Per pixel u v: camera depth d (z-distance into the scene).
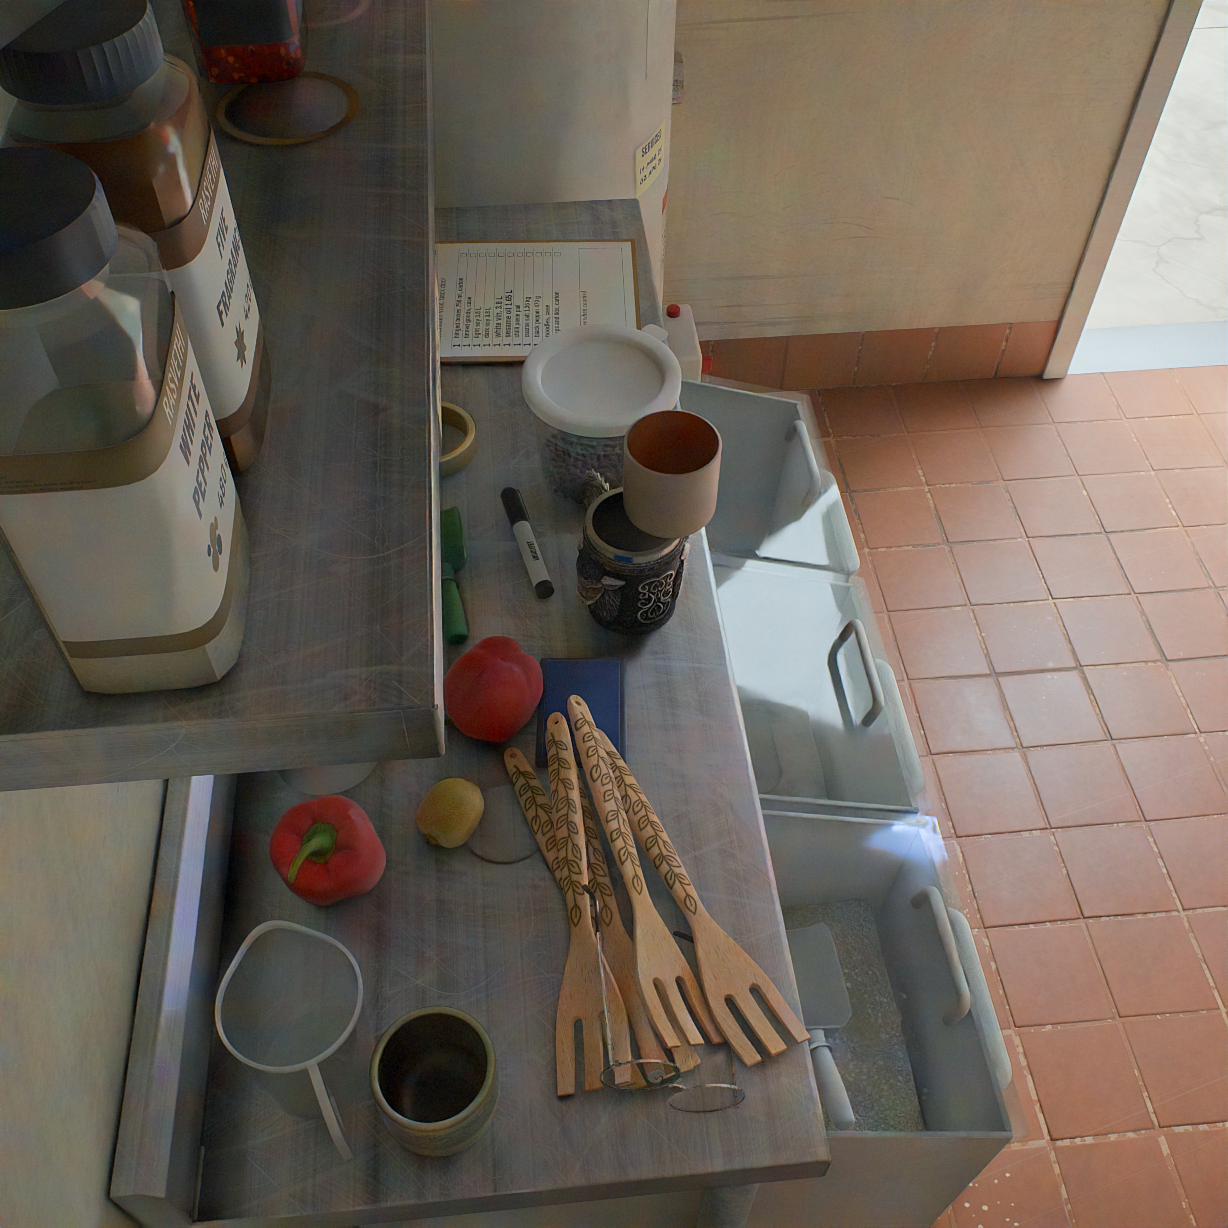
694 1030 0.894
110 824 0.826
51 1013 0.706
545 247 1.514
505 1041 0.908
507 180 1.640
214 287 0.524
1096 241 2.484
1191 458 2.599
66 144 0.465
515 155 1.615
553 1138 0.866
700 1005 0.917
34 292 0.384
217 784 0.979
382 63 0.839
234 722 0.507
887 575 2.389
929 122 2.262
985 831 2.042
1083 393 2.725
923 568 2.401
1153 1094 1.778
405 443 0.607
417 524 0.573
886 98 2.218
